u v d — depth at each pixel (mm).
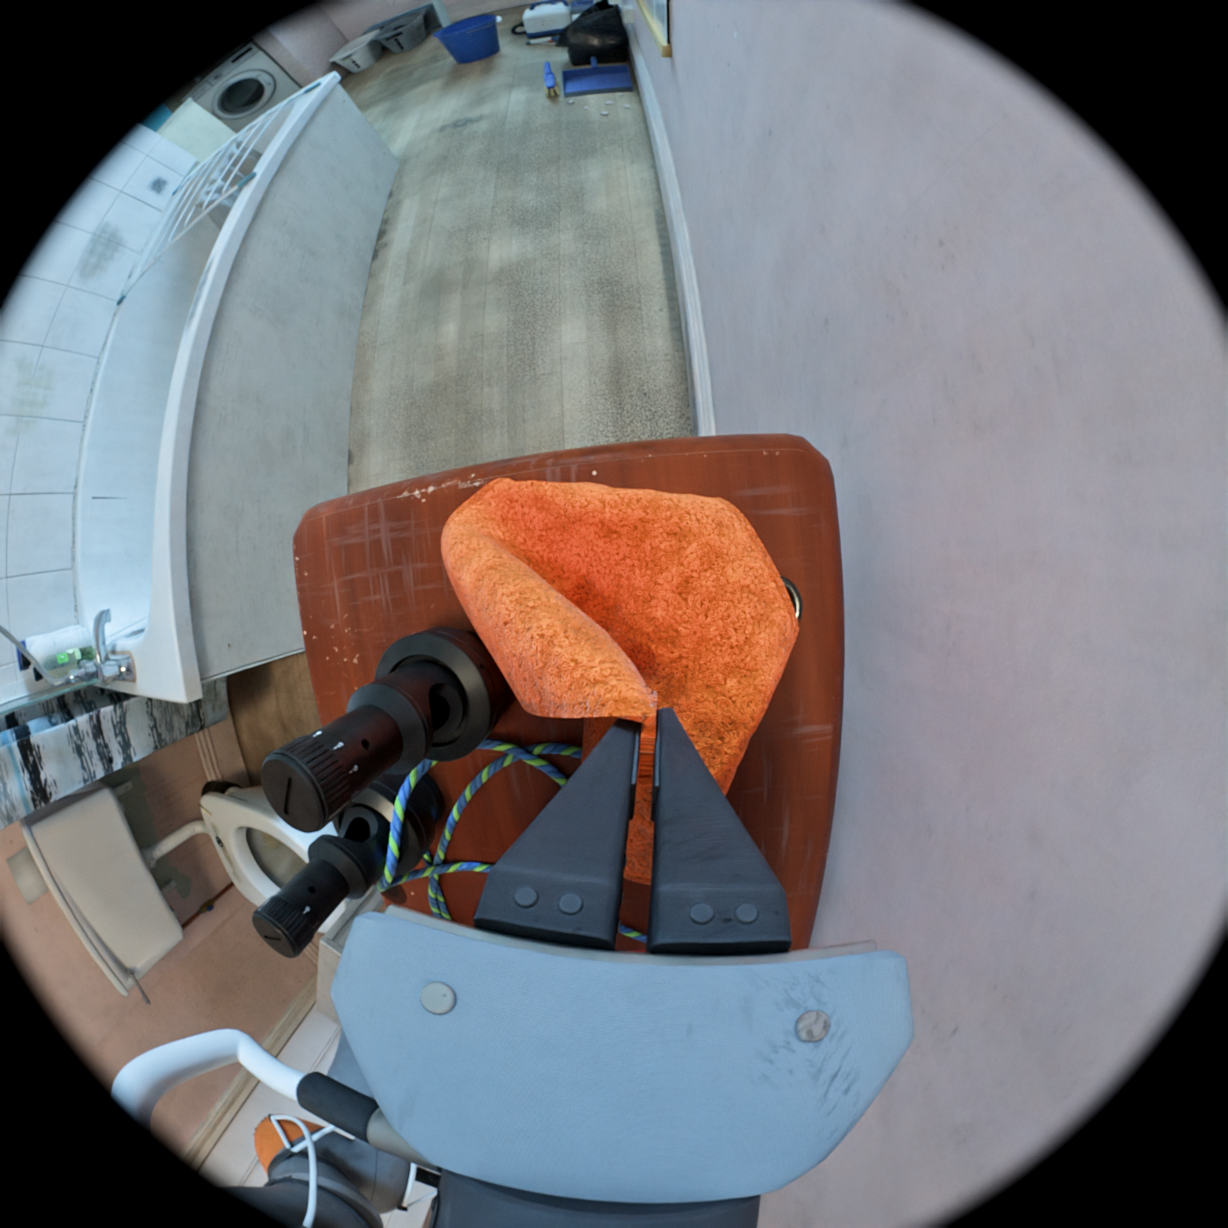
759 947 62
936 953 129
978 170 51
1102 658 71
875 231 139
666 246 823
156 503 427
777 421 386
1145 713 51
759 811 240
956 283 102
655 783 101
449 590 234
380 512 230
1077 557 81
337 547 236
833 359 240
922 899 155
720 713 202
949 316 116
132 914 398
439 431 934
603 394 898
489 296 874
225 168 299
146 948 387
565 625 147
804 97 114
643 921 258
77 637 453
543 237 837
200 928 706
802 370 299
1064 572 88
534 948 65
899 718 206
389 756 135
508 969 52
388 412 935
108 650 489
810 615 221
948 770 156
